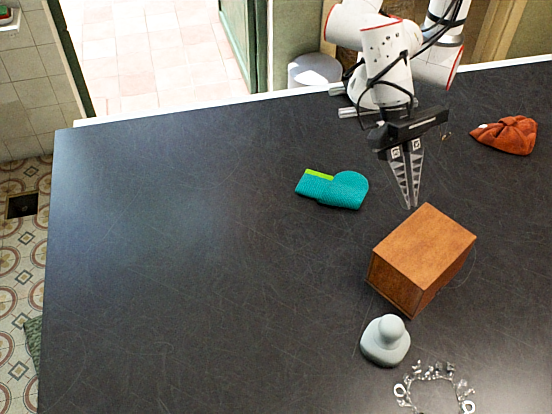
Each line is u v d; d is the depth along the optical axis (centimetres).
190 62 300.2
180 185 129.1
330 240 118.6
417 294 99.6
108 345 102.1
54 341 102.5
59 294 109.3
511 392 96.5
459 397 95.5
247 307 107.7
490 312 107.1
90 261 114.6
